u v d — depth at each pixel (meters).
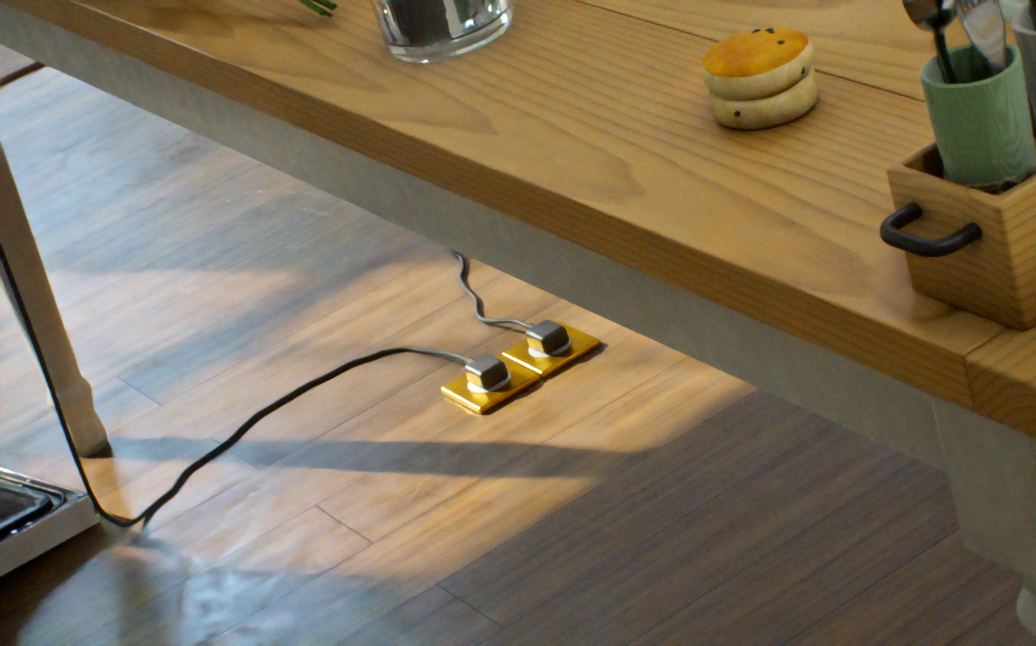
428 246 3.343
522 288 3.174
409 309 3.204
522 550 2.668
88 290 3.498
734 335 1.610
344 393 3.060
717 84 1.600
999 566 2.432
